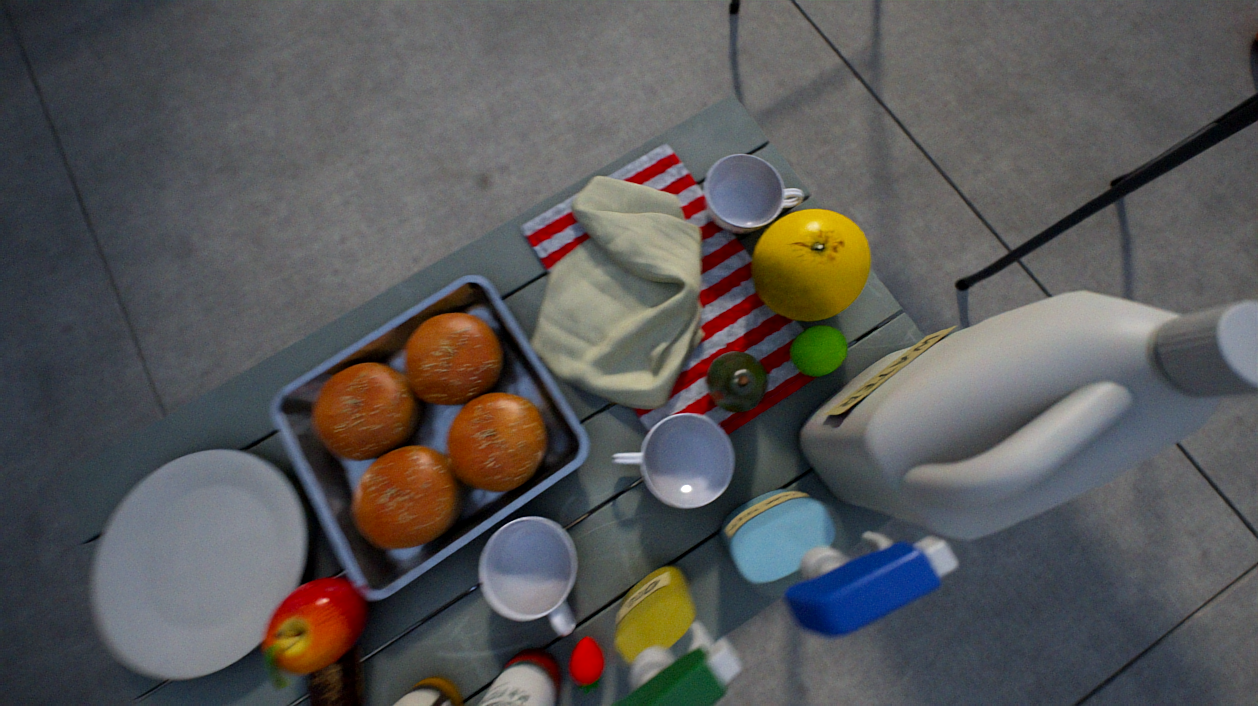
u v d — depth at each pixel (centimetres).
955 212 120.1
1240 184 119.6
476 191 125.1
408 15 138.0
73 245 125.0
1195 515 103.3
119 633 44.5
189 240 124.4
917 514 31.1
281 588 45.0
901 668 98.6
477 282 49.4
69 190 128.6
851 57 130.8
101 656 103.4
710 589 46.1
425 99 131.7
